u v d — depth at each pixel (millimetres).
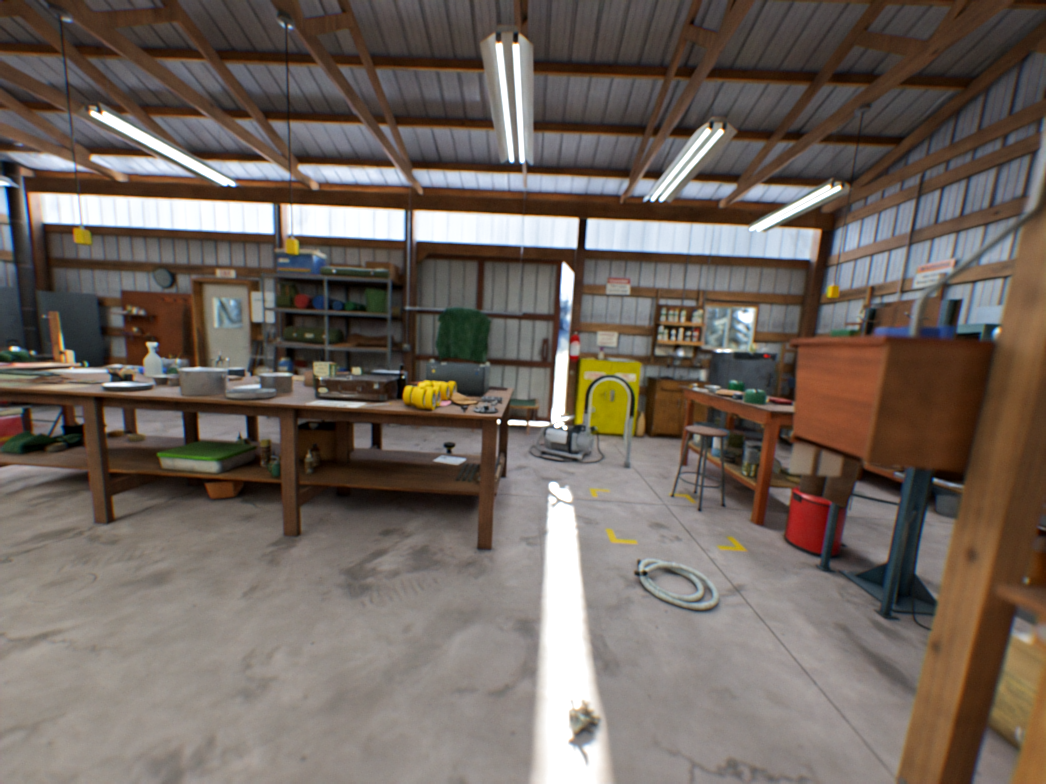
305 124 4431
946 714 935
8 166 4826
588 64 3544
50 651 1355
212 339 5724
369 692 1265
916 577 1922
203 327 5692
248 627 1514
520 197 5298
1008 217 3191
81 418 4666
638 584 1934
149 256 5609
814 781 1069
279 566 1921
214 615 1568
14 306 5283
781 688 1367
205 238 5511
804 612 1788
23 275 5020
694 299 5449
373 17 3281
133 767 1014
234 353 5743
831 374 1053
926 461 923
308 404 2050
